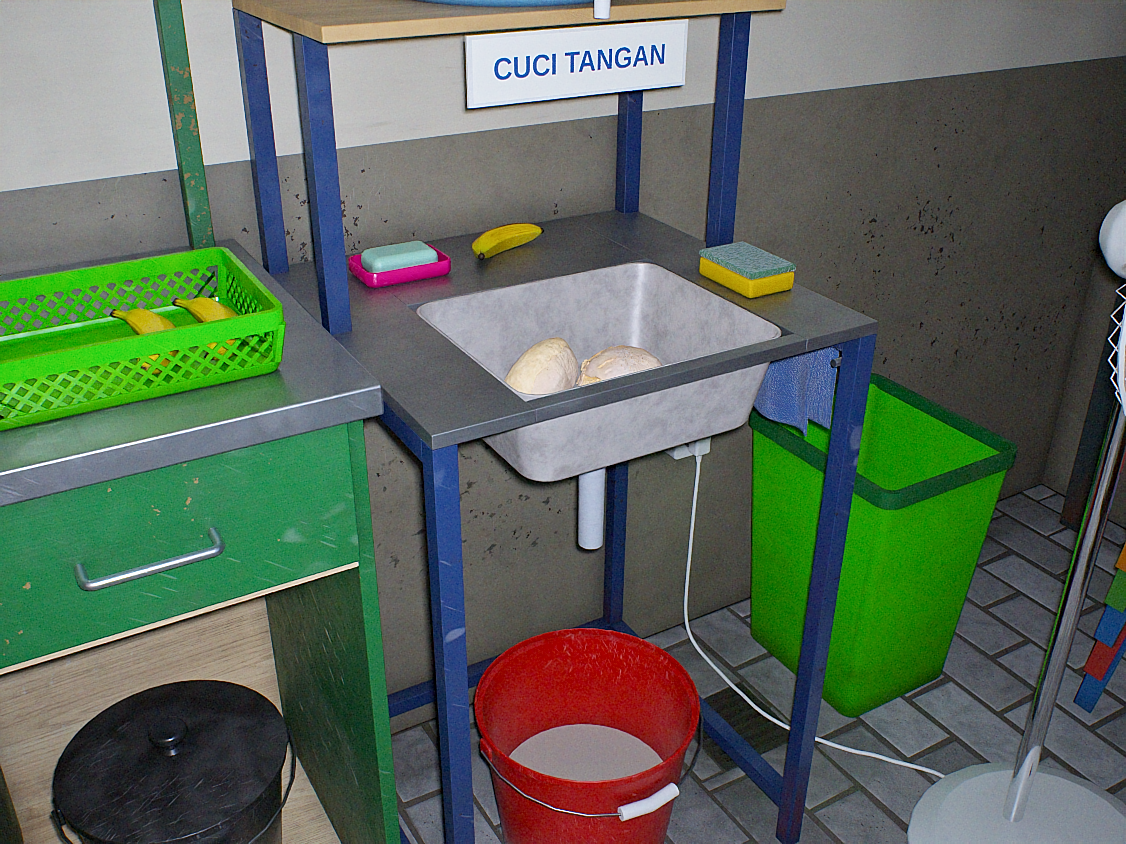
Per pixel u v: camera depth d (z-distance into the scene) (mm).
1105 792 1638
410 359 1108
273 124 1282
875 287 1935
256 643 1555
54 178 1184
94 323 1051
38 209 1188
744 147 1656
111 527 892
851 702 1789
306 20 1004
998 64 1866
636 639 1573
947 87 1826
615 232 1482
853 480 1300
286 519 974
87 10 1135
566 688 1616
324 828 1487
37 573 875
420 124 1376
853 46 1685
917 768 1707
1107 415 2182
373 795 1229
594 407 1047
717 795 1663
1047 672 1440
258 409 908
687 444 1800
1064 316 2272
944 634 1833
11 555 858
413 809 1634
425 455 989
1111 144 2119
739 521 2003
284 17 1052
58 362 862
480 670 1786
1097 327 2279
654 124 1556
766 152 1682
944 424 1803
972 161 1932
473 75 1054
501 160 1455
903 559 1657
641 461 1813
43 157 1170
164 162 1236
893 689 1829
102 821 1182
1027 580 2163
